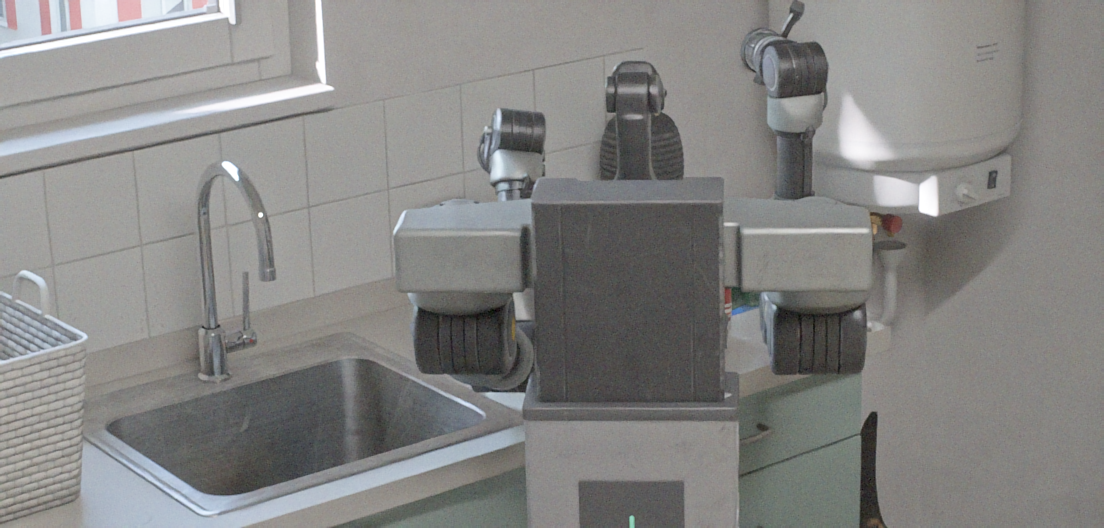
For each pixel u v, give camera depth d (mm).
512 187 3333
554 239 2594
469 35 3763
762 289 2679
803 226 2658
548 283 2611
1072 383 4299
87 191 3399
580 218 2584
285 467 3534
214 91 3596
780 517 3624
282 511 3005
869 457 4409
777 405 3560
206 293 3435
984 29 3812
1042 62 4192
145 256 3485
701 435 2637
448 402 3392
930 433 4653
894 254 4264
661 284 2600
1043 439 4392
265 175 3581
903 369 4591
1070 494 4361
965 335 4511
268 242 3253
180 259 3524
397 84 3700
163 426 3392
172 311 3536
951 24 3781
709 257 2585
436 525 3208
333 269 3699
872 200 3935
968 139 3854
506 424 3265
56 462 3008
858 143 3857
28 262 3367
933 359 4601
